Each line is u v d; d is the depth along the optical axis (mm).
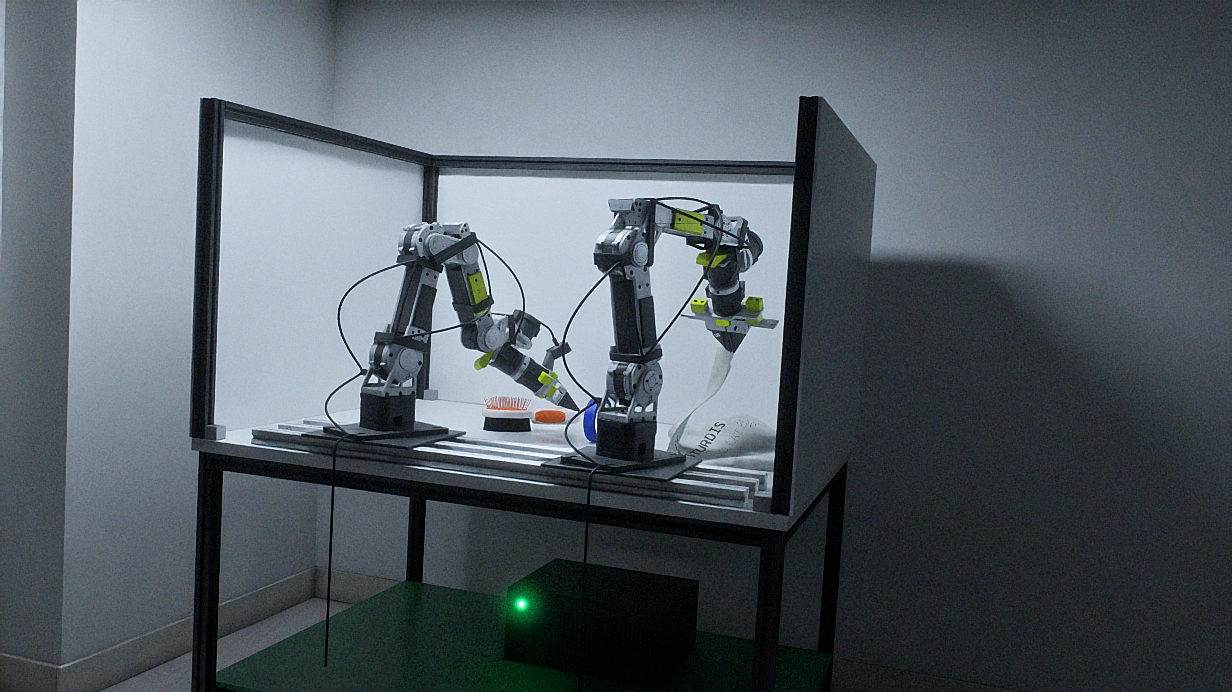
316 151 2349
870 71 2719
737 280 2025
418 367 2021
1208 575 2499
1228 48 2440
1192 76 2468
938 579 2713
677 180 2594
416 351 2014
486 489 1830
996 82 2616
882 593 2763
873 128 2722
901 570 2744
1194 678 2519
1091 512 2582
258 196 2175
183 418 2771
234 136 2092
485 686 2154
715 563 2917
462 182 2794
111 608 2588
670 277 2611
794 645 2850
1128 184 2524
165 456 2721
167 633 2757
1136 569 2552
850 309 2159
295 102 3107
